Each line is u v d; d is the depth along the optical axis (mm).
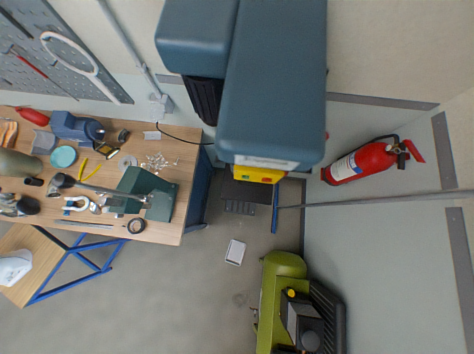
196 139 963
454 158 532
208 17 310
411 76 502
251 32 298
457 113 540
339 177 910
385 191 767
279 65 280
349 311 889
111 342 1492
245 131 252
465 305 461
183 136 968
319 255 1262
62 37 487
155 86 674
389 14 370
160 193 860
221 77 363
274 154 252
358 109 664
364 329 782
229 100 266
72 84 726
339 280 1000
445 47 417
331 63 497
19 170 828
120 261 1649
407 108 618
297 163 262
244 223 1721
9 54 609
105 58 589
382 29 399
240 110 261
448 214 524
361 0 354
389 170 760
